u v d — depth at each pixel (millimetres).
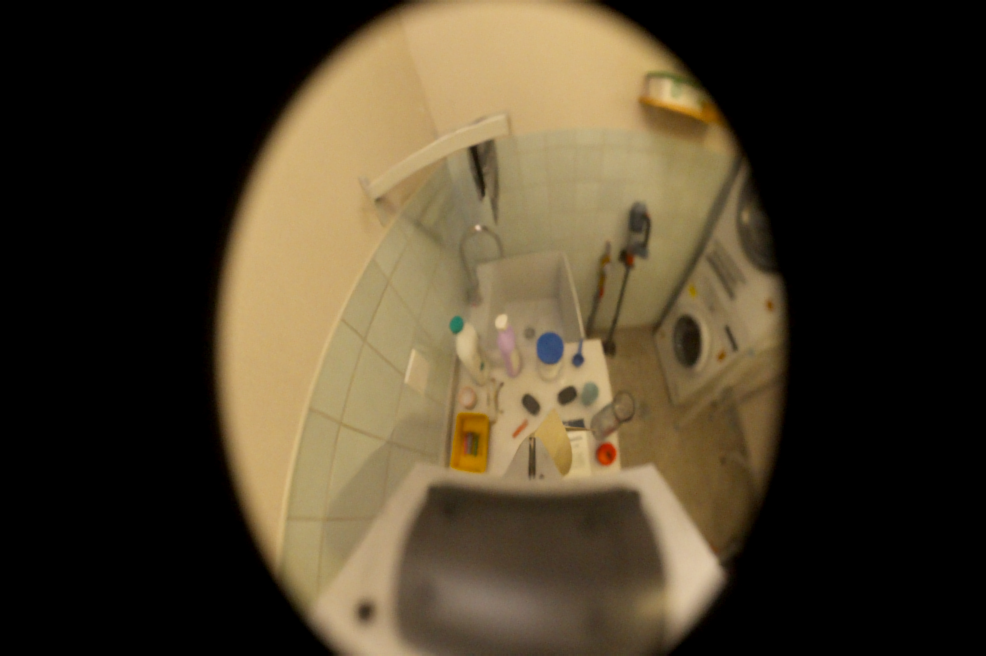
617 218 832
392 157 360
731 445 800
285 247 145
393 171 274
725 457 793
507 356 582
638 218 720
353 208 269
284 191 125
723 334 607
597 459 488
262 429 111
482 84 448
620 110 440
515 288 1252
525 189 802
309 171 157
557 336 600
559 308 1218
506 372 720
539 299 1292
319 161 170
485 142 419
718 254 575
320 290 217
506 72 412
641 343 1489
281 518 107
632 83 343
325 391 223
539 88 450
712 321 695
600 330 1626
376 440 329
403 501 64
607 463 454
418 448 475
